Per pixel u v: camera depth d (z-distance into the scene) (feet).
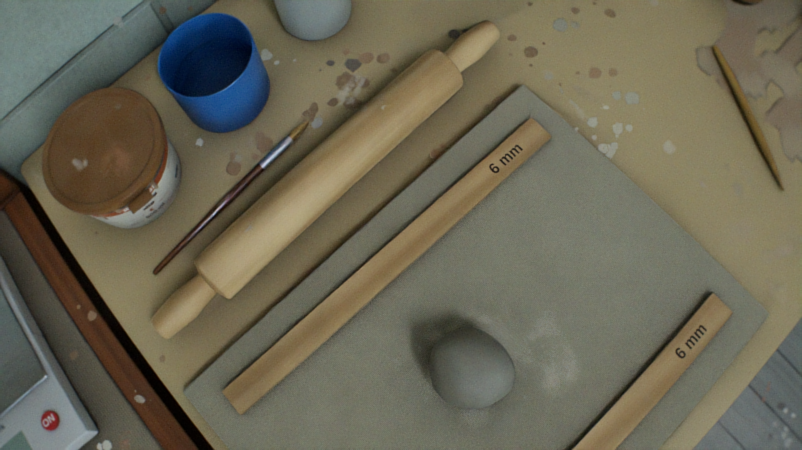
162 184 1.802
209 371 1.727
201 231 1.896
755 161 1.910
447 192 1.841
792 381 4.016
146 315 1.823
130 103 1.755
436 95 1.878
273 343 1.747
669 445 1.668
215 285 1.709
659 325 1.727
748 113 1.930
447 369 1.561
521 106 1.938
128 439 1.714
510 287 1.774
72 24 1.765
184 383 1.761
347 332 1.751
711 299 1.723
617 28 2.066
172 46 1.876
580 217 1.828
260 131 1.987
